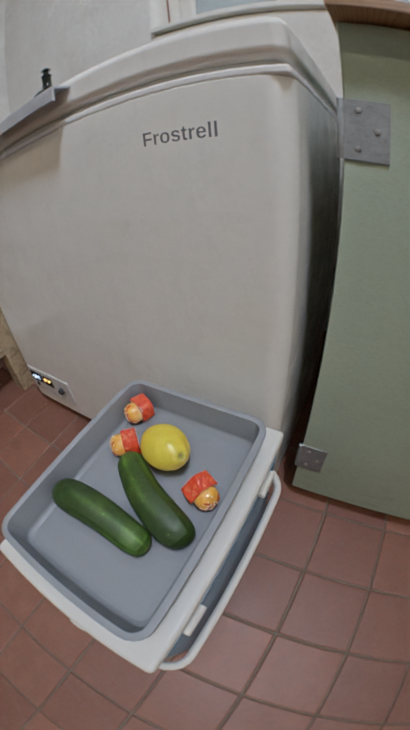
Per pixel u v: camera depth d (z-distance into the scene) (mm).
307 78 243
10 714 230
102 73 235
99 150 320
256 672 378
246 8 403
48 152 351
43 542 311
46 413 961
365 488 536
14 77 797
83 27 563
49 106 289
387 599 444
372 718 232
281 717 286
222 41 173
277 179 263
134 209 360
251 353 421
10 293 671
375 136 210
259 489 374
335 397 444
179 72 222
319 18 371
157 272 411
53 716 262
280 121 222
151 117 265
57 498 321
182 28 526
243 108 224
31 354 822
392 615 412
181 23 494
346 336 375
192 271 383
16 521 303
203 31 170
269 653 406
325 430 496
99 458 415
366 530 582
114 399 448
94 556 302
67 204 404
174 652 256
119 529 291
